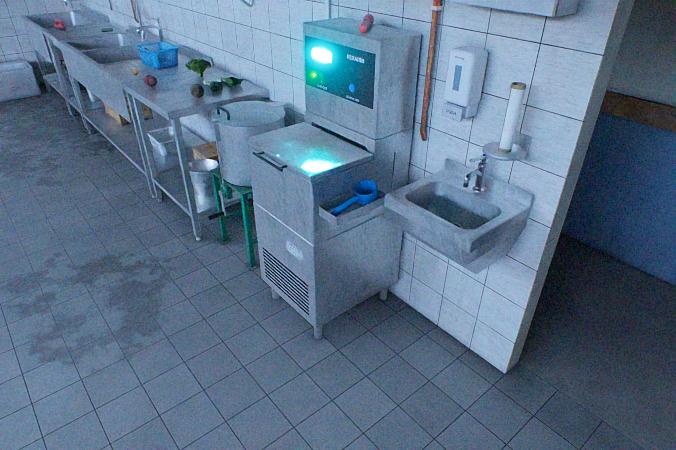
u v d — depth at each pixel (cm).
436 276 222.4
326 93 199.7
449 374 209.3
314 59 197.4
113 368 210.3
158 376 206.9
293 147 193.7
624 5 127.5
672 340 227.2
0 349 218.8
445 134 187.6
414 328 233.2
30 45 558.3
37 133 445.3
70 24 539.4
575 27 135.5
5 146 419.0
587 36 133.9
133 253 284.0
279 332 230.1
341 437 183.1
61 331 229.0
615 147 261.3
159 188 331.8
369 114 183.2
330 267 202.7
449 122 183.9
